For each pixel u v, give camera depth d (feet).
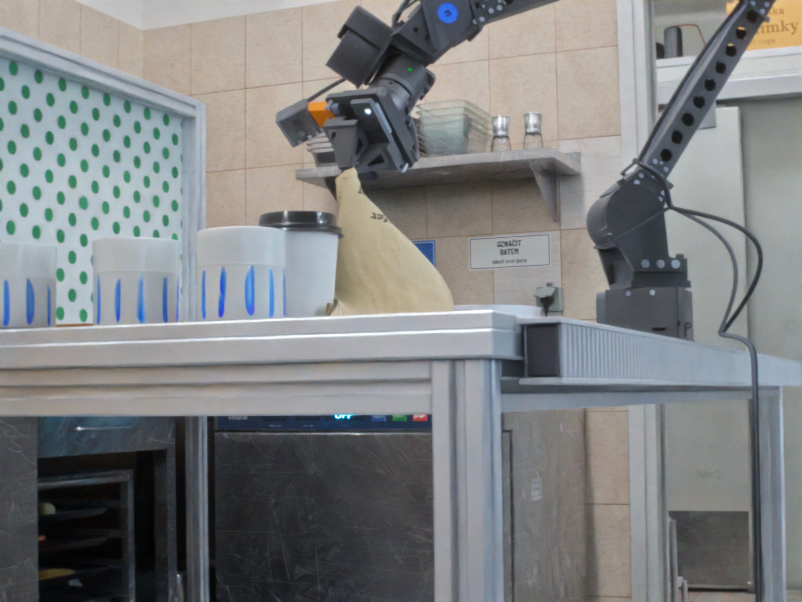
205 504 9.352
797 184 17.900
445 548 2.739
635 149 12.436
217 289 3.603
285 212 4.286
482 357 2.743
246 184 14.094
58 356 3.110
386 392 2.839
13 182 7.734
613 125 12.571
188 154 9.507
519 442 10.490
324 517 10.675
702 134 18.103
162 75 14.589
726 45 5.155
